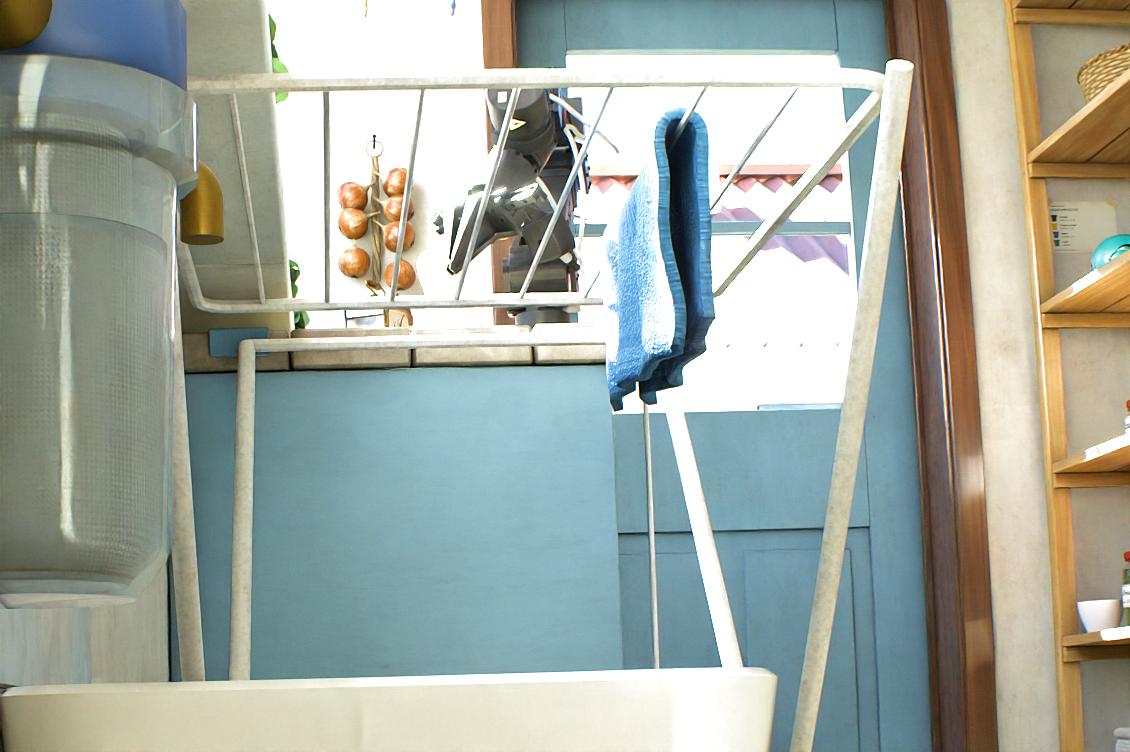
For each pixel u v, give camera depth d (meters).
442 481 1.828
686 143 1.290
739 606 3.835
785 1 3.970
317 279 3.723
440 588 1.817
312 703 0.747
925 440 3.847
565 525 1.826
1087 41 3.809
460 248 2.013
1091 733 3.651
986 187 3.769
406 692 0.748
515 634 1.814
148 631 1.613
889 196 1.130
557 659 1.812
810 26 3.964
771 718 0.785
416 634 1.812
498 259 3.719
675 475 3.853
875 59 3.959
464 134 3.761
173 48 0.542
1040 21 3.726
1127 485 3.622
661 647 3.818
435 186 3.748
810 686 1.338
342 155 3.752
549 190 2.271
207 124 1.350
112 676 1.333
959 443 3.695
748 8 3.966
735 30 3.960
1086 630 3.558
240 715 0.746
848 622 3.830
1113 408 3.723
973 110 3.787
